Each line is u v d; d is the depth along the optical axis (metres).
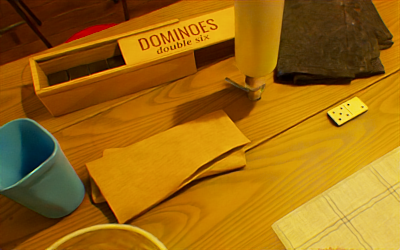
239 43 0.390
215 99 0.487
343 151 0.442
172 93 0.492
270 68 0.417
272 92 0.493
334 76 0.488
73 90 0.449
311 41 0.500
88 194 0.413
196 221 0.395
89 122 0.467
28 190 0.326
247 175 0.425
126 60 0.467
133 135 0.456
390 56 0.527
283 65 0.492
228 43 0.544
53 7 2.131
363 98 0.486
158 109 0.478
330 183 0.419
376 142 0.449
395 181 0.420
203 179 0.423
